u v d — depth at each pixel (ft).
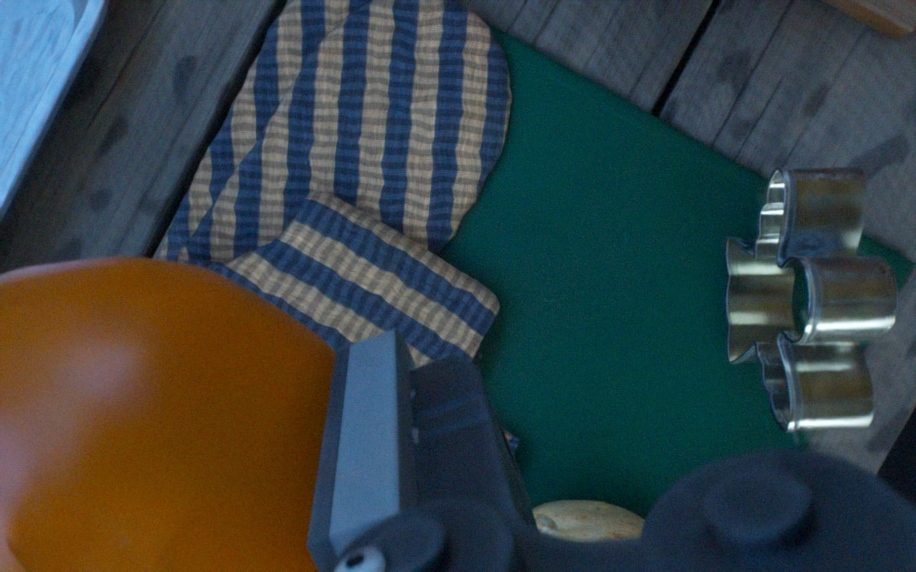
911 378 1.010
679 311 1.006
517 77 1.001
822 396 0.795
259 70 0.994
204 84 1.021
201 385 0.242
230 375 0.251
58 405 0.223
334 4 0.988
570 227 1.006
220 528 0.227
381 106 0.976
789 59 1.000
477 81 0.978
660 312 1.007
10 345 0.234
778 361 0.883
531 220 1.007
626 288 1.007
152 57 1.022
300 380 0.267
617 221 1.004
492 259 1.010
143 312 0.251
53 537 0.216
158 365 0.239
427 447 0.225
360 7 0.982
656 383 1.010
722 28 1.001
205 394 0.241
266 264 0.936
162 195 1.028
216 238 0.987
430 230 0.990
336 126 0.979
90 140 1.028
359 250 0.943
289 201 0.983
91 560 0.219
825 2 0.989
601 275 1.007
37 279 0.264
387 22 0.972
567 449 1.016
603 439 1.014
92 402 0.225
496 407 1.017
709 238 1.002
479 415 0.231
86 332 0.239
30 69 1.018
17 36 1.016
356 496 0.189
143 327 0.246
